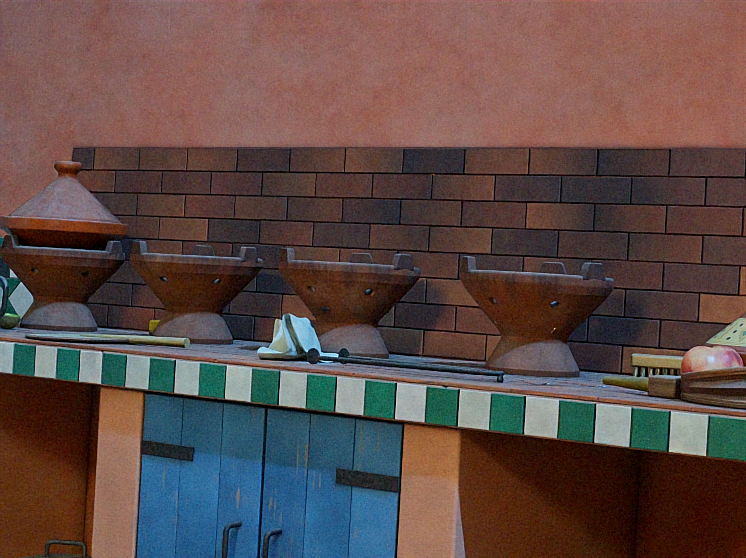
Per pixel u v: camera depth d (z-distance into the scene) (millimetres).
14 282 4165
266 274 3678
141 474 3067
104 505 3116
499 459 2744
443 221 3402
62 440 3928
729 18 3050
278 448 2876
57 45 4108
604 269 3179
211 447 2967
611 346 3165
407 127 3472
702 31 3081
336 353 3190
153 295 3879
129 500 3078
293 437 2857
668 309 3097
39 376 3194
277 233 3663
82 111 4049
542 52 3284
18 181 4178
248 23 3741
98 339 3209
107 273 3717
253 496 2906
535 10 3296
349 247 3544
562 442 2899
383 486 2737
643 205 3143
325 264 3145
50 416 3895
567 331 2976
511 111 3322
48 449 3895
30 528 3863
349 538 2780
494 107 3346
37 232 3631
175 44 3872
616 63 3186
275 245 3675
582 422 2490
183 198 3833
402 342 3454
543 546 2866
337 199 3567
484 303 2973
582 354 3202
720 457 2358
